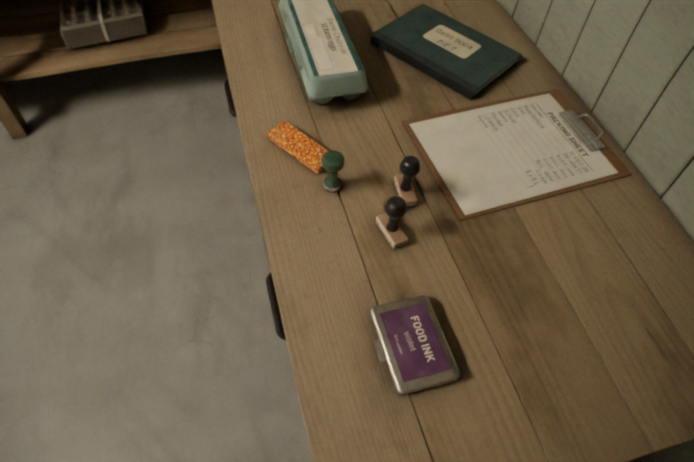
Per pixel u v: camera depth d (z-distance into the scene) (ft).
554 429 1.839
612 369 1.988
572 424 1.852
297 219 2.374
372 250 2.286
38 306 4.856
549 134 2.785
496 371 1.968
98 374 4.488
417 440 1.801
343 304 2.114
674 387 1.948
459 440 1.806
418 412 1.861
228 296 5.022
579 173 2.615
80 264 5.167
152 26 6.439
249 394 4.451
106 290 5.003
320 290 2.150
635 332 2.090
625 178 2.630
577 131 2.793
